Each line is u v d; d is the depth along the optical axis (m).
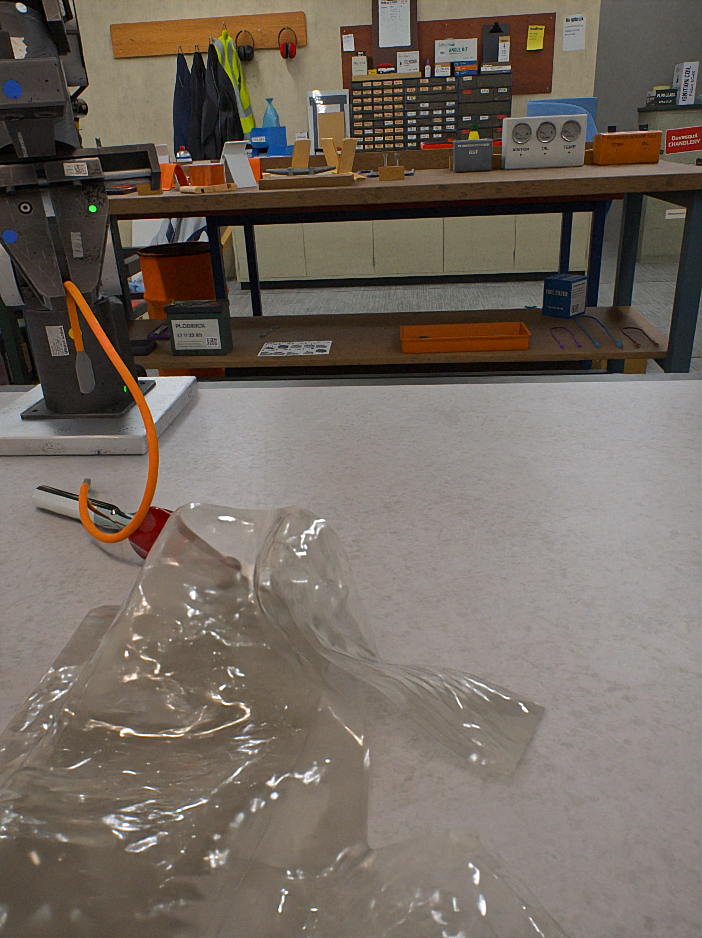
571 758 0.285
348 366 2.949
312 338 2.306
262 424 0.630
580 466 0.524
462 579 0.401
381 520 0.466
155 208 1.877
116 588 0.409
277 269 5.243
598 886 0.237
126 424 0.597
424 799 0.271
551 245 5.020
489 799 0.270
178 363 2.134
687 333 1.923
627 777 0.276
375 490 0.505
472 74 5.003
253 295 3.459
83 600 0.400
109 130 5.495
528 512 0.466
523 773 0.280
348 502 0.491
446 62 4.994
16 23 0.457
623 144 2.127
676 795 0.268
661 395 0.648
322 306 4.745
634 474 0.508
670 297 4.508
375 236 5.091
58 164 0.462
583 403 0.639
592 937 0.223
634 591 0.384
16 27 0.456
